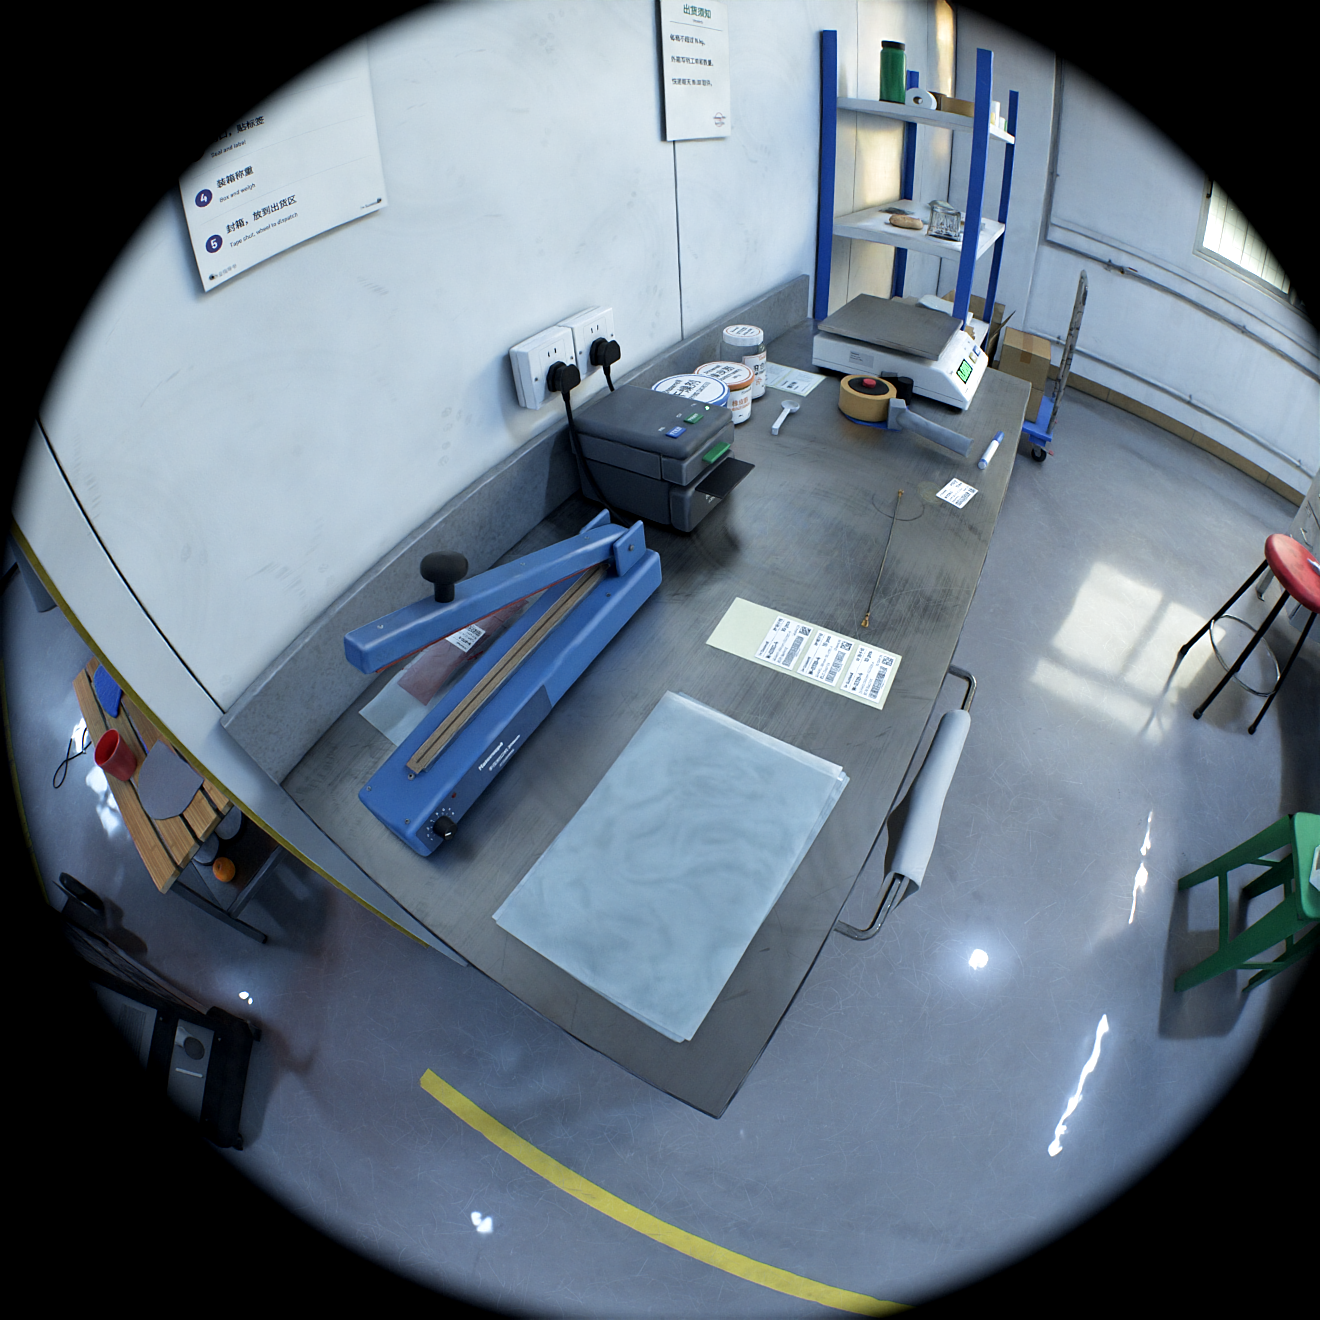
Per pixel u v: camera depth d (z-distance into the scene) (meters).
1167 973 1.035
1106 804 1.369
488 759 0.580
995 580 1.918
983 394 1.147
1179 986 0.986
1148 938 1.109
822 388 1.134
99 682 1.190
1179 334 2.332
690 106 0.712
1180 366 2.455
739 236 1.036
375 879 0.532
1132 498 2.267
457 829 0.572
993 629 1.779
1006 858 1.309
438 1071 1.017
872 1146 0.904
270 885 1.274
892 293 2.103
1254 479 2.516
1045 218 2.371
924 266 2.425
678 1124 0.966
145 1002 0.654
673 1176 0.886
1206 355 2.293
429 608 0.488
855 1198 0.826
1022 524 2.115
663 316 0.957
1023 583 1.908
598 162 0.653
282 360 0.444
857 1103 0.974
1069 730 1.529
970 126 0.902
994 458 0.978
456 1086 0.999
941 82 1.691
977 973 1.135
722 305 1.101
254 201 0.318
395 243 0.485
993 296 1.879
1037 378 2.193
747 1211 0.826
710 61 0.677
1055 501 2.221
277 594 0.550
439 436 0.673
